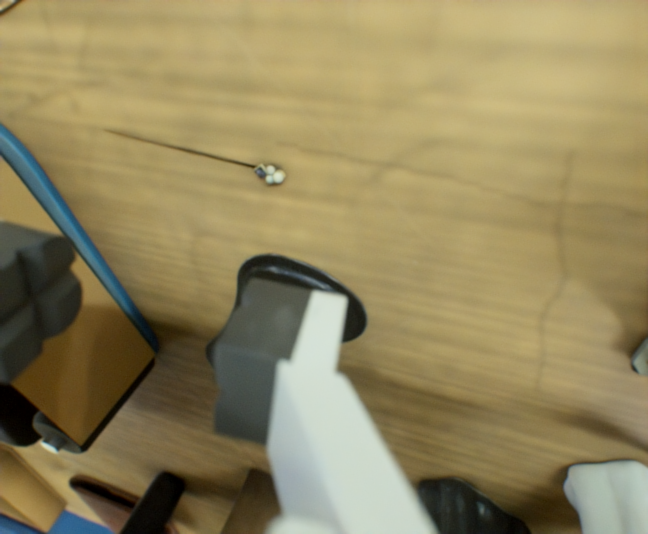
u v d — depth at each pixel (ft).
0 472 1.423
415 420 0.561
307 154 0.365
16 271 0.182
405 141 0.330
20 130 0.462
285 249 0.444
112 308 0.580
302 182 0.385
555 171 0.307
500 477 0.581
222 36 0.325
